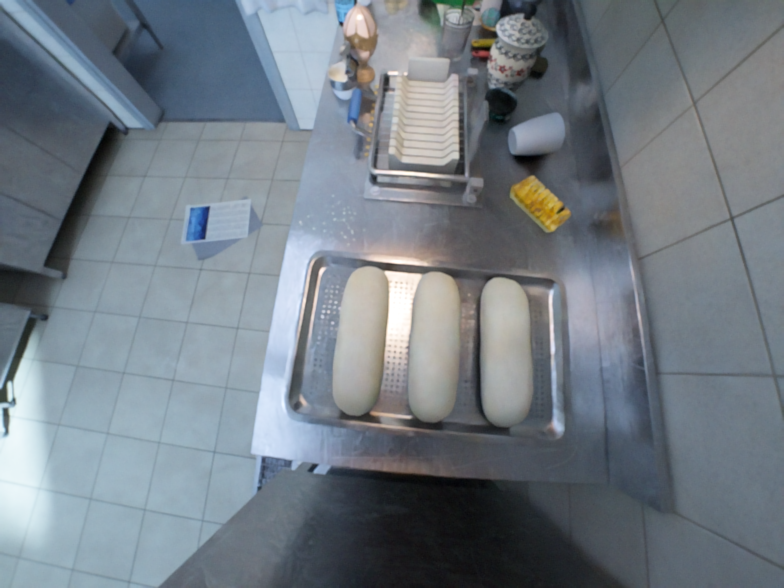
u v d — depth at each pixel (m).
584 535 0.527
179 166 1.692
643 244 0.463
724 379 0.321
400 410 0.488
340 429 0.484
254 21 1.131
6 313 1.232
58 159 1.388
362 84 0.703
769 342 0.281
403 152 0.599
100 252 1.537
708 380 0.340
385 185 0.609
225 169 1.676
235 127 1.768
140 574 1.108
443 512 0.606
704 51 0.365
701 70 0.369
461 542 0.496
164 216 1.594
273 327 0.534
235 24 2.072
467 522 0.569
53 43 1.247
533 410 0.484
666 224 0.420
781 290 0.274
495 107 0.640
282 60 1.308
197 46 2.010
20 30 1.161
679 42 0.403
